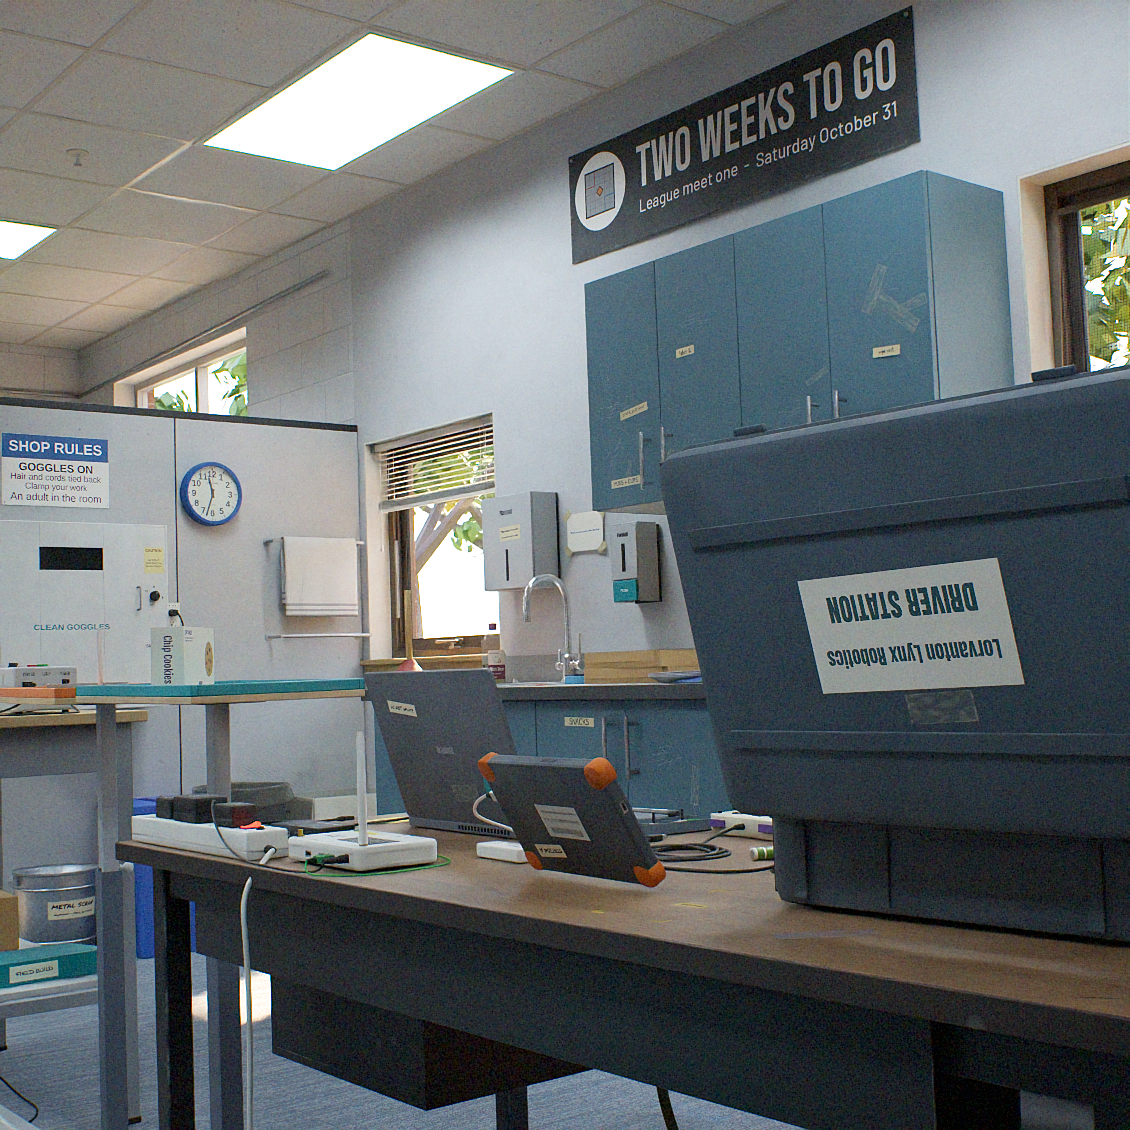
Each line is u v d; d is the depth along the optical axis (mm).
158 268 7134
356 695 2516
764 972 1154
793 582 1242
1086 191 3847
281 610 6074
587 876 1632
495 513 5382
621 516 5040
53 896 5090
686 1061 1262
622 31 4644
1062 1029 951
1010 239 3867
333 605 6135
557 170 5337
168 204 6180
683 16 4549
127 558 5439
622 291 4543
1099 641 1049
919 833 1262
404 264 6105
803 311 3974
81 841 5493
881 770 1218
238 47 4654
